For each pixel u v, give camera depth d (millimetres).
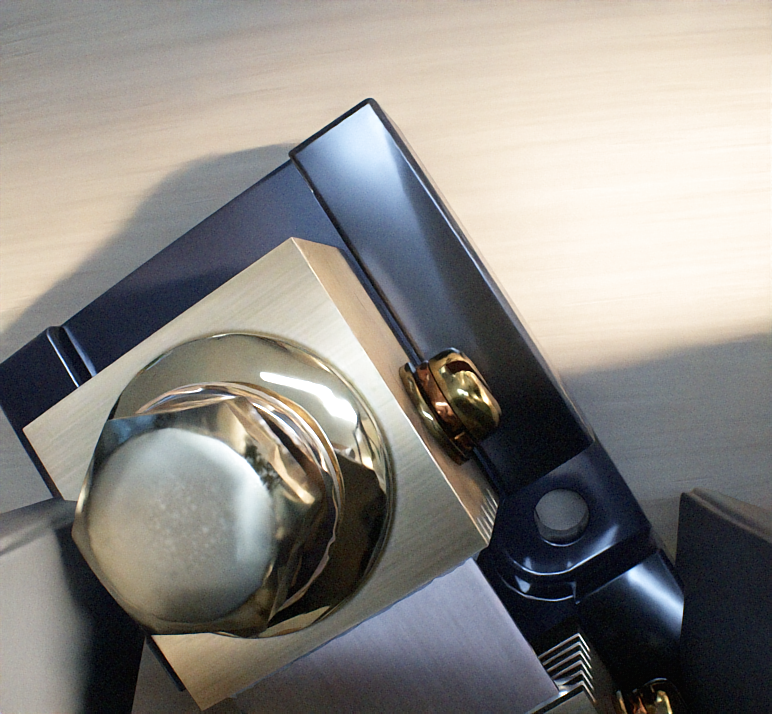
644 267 114
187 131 121
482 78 116
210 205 121
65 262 124
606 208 114
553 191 115
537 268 116
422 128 117
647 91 113
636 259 114
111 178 122
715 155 112
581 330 115
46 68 123
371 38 117
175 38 120
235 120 120
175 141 121
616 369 115
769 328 112
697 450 114
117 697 89
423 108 117
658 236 114
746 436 113
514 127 115
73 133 123
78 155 123
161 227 122
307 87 118
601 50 113
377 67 117
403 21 116
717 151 112
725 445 113
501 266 116
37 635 72
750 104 111
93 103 122
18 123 124
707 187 112
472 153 116
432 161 117
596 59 114
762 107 111
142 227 122
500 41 115
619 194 114
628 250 114
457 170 116
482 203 116
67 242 123
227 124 120
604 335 115
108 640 87
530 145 115
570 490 116
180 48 120
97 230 123
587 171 114
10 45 124
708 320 113
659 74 113
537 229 115
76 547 80
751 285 112
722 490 114
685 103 112
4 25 124
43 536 74
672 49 112
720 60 111
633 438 115
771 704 72
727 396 113
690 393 114
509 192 116
